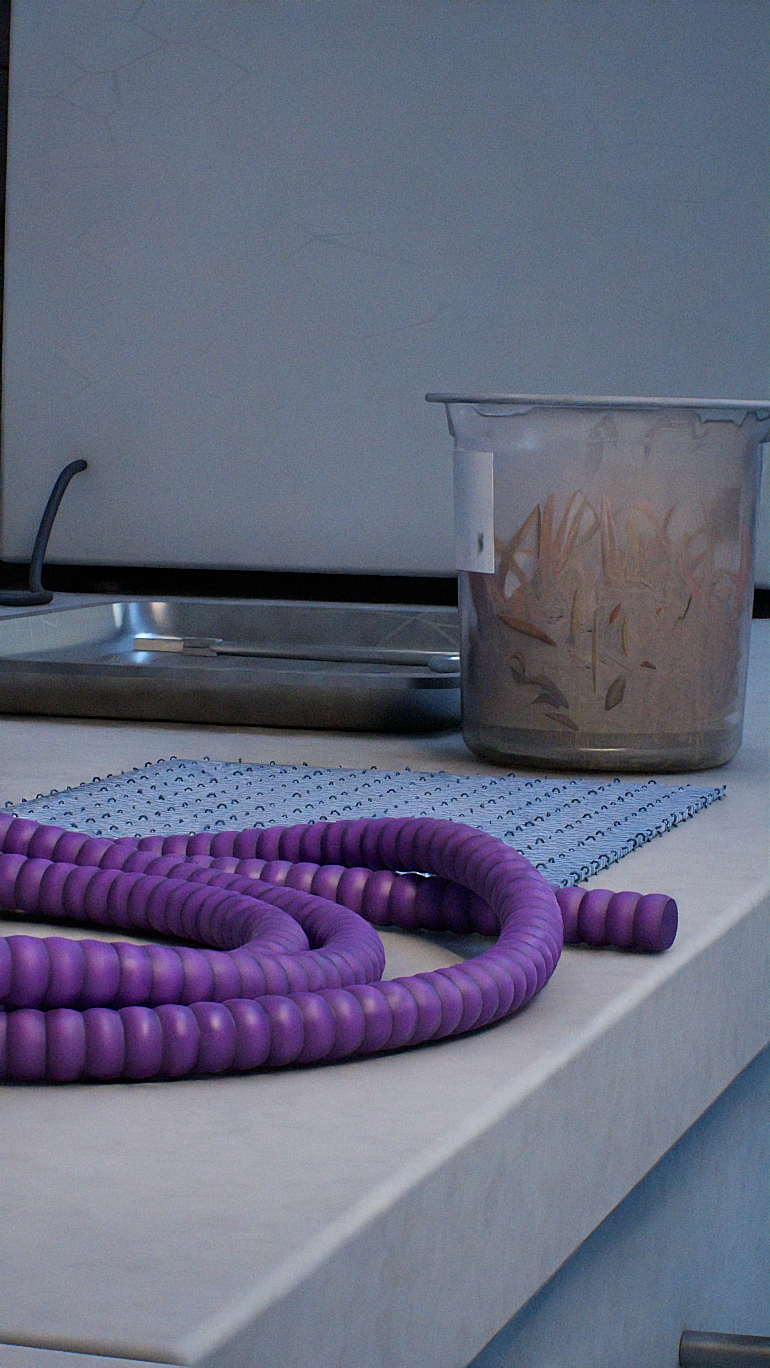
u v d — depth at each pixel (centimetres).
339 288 167.8
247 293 169.2
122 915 62.9
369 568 168.6
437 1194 45.3
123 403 171.7
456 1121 47.2
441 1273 45.7
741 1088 81.3
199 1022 49.5
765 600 179.2
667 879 72.1
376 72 166.2
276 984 51.8
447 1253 46.0
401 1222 43.5
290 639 134.0
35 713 106.1
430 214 166.0
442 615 132.4
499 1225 48.9
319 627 133.8
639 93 162.4
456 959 61.2
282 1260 39.3
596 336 164.1
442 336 166.4
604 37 162.6
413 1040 52.1
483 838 62.3
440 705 102.7
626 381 163.8
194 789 85.2
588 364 164.3
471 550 93.5
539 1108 51.1
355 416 168.1
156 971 50.0
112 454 172.1
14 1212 41.2
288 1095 48.8
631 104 162.5
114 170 170.8
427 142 165.7
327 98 167.1
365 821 65.5
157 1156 44.6
